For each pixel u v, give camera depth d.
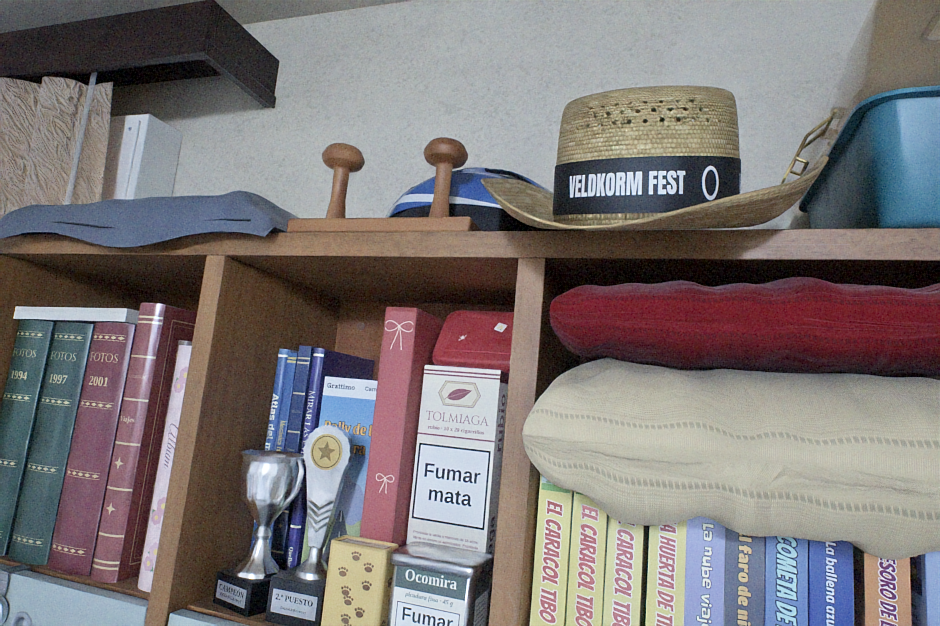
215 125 1.102
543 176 0.881
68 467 0.763
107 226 0.738
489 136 0.921
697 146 0.481
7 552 0.778
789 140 0.782
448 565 0.582
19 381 0.812
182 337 0.795
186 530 0.658
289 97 1.059
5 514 0.781
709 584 0.513
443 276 0.701
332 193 0.693
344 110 1.016
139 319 0.766
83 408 0.770
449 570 0.581
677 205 0.479
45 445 0.779
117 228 0.731
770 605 0.495
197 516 0.673
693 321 0.465
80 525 0.737
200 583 0.681
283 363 0.783
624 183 0.483
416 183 0.946
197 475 0.670
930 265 0.487
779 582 0.496
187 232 0.689
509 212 0.533
